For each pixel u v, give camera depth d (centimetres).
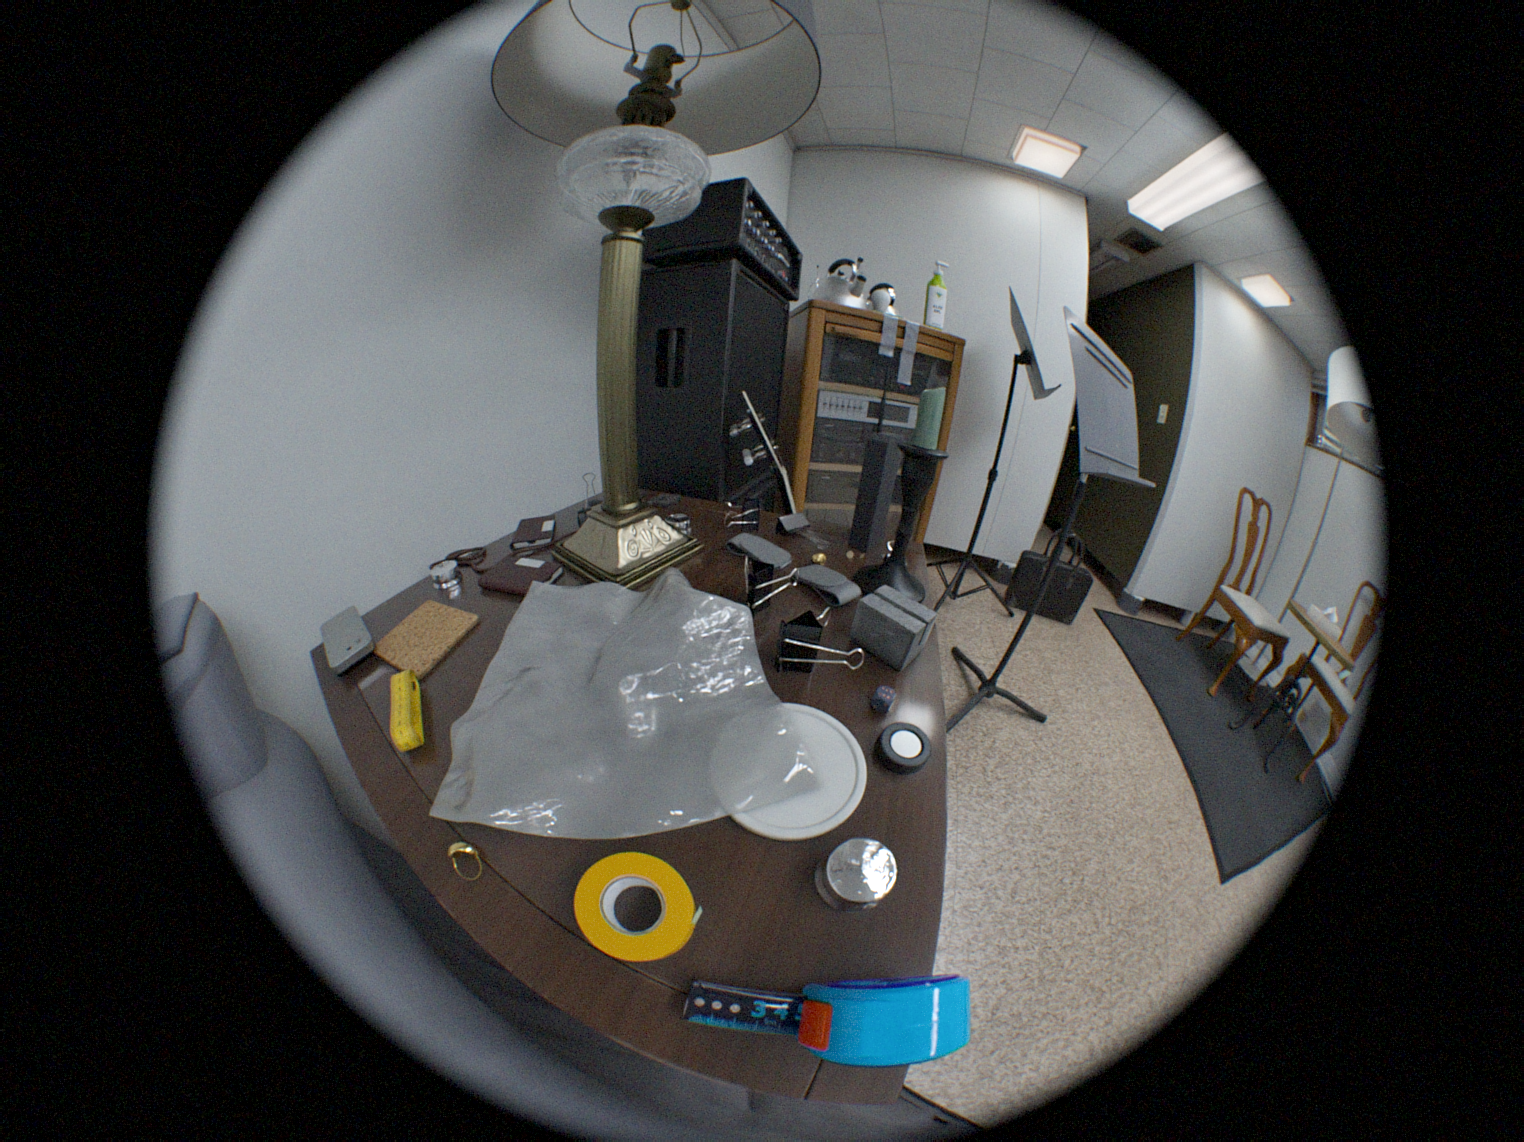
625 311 30.1
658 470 73.5
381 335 21.4
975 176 85.7
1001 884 43.1
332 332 14.5
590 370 60.4
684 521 51.0
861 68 42.4
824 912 12.1
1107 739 72.0
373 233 12.6
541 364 48.9
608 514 39.3
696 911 11.8
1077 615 138.6
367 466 25.5
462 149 15.0
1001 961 26.9
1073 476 223.7
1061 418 123.6
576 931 9.3
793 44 15.2
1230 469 82.6
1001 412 134.2
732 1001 7.0
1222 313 51.3
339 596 23.4
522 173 26.3
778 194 108.6
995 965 26.6
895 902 12.3
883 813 17.7
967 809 62.1
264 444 10.2
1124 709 81.3
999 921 35.4
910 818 17.2
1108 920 24.0
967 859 50.6
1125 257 88.5
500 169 22.7
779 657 28.6
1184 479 102.0
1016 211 87.6
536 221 34.3
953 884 45.9
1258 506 64.8
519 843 12.8
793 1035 5.7
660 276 55.0
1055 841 48.6
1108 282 129.8
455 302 29.6
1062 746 73.9
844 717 24.8
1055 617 133.6
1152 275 88.9
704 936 10.6
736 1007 6.7
